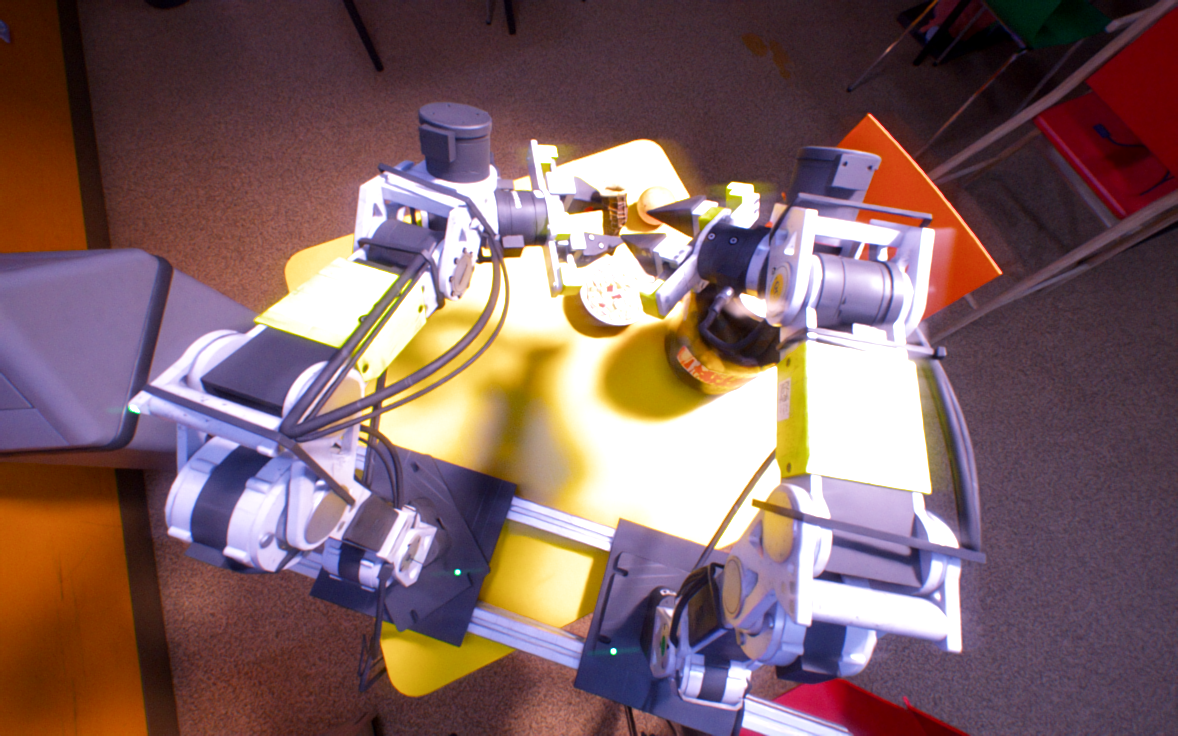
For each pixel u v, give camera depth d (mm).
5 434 674
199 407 208
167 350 828
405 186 338
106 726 984
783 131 1756
